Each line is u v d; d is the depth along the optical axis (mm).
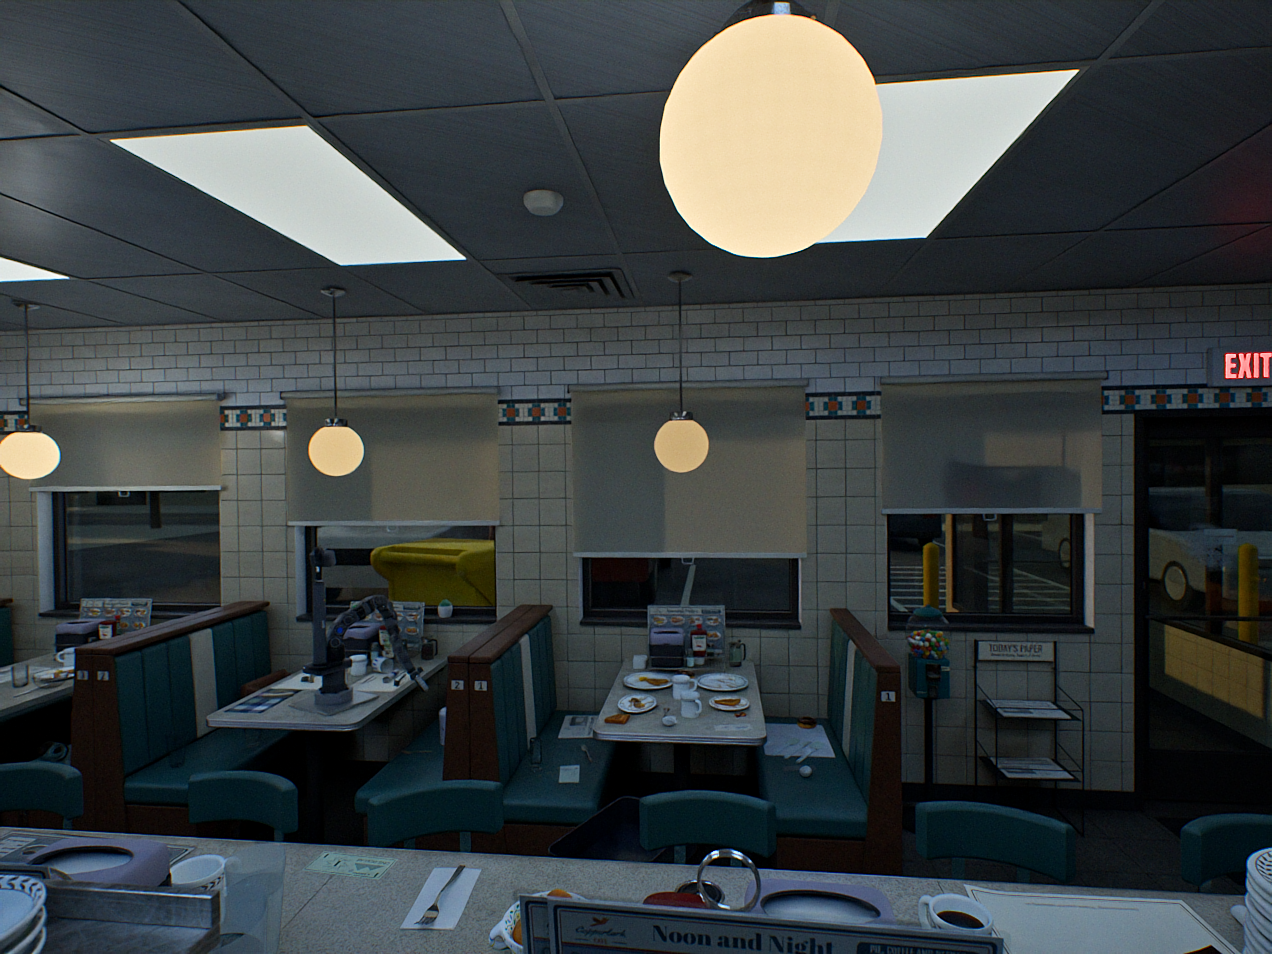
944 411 3764
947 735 3809
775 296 3773
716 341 3922
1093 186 2320
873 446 3831
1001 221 2645
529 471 4061
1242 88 1719
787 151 857
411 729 4167
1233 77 1669
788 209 903
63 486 4388
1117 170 2194
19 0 1351
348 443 3459
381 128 1874
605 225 2627
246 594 4278
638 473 3962
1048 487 3708
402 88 1678
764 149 859
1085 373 3645
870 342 3825
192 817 1883
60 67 1575
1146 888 3027
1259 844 1604
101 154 2008
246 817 1897
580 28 1459
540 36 1484
